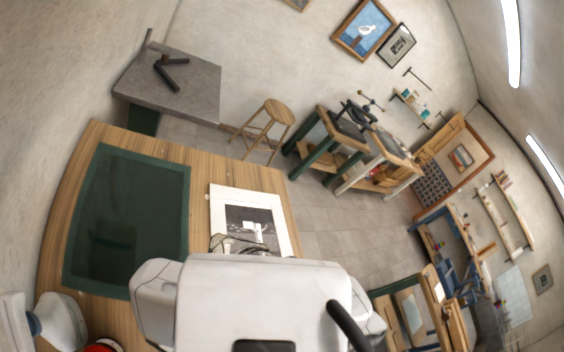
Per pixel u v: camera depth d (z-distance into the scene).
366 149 2.141
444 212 3.009
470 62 2.114
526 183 1.797
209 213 0.541
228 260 0.065
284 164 2.417
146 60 0.772
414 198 4.468
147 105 0.648
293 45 1.673
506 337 0.912
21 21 0.080
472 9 1.146
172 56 0.912
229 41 1.531
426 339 1.485
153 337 0.087
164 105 0.676
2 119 0.097
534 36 0.588
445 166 4.187
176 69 0.861
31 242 0.166
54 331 0.072
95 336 0.165
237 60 1.672
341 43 1.678
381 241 2.463
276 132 2.408
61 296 0.141
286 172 2.339
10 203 0.119
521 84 1.163
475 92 2.644
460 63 2.107
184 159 0.610
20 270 0.107
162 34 1.208
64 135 0.314
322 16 1.513
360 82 2.106
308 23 1.544
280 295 0.057
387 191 3.115
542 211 1.388
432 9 1.513
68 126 0.327
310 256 1.705
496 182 2.312
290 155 2.612
